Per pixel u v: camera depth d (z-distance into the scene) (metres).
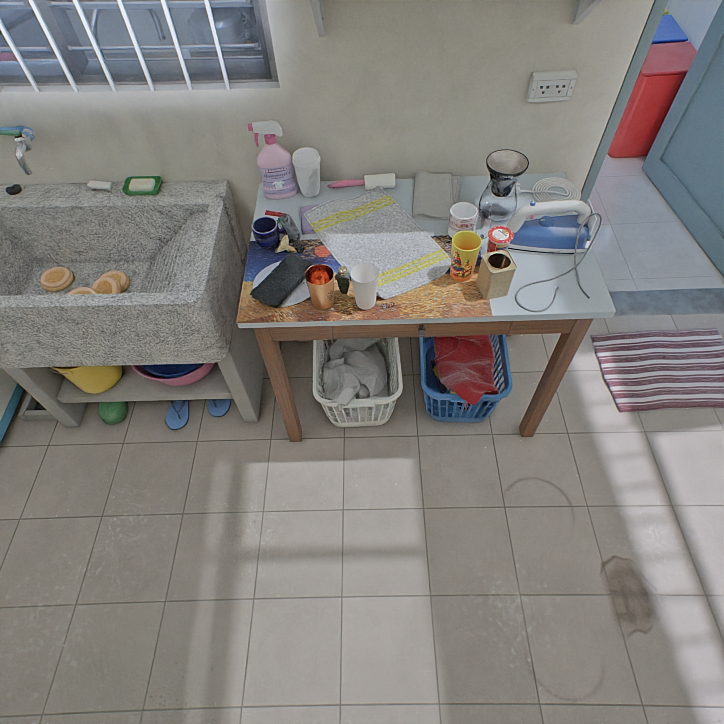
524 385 2.245
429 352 2.356
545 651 1.681
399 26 1.440
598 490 1.973
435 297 1.480
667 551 1.844
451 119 1.653
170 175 1.810
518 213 1.493
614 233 2.761
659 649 1.678
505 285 1.437
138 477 2.059
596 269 1.522
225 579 1.832
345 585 1.807
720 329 2.383
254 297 1.479
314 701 1.623
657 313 2.443
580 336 1.568
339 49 1.484
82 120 1.652
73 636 1.750
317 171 1.679
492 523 1.913
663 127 2.828
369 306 1.452
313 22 1.430
